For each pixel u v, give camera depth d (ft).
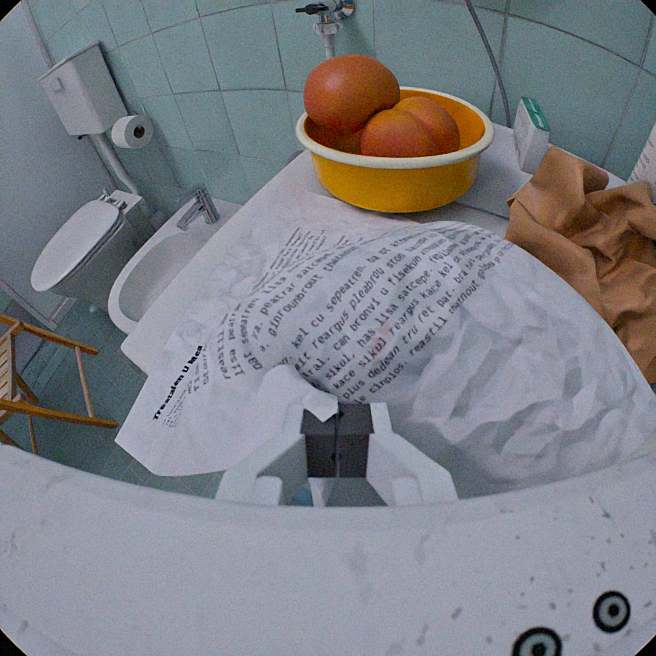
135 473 3.187
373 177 0.753
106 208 3.401
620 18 0.507
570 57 0.835
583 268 0.550
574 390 0.356
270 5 1.282
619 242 0.606
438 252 0.392
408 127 0.727
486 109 1.328
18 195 2.974
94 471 3.193
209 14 1.433
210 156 2.815
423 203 0.803
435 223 0.579
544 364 0.364
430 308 0.362
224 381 0.328
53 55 2.173
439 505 0.168
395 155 0.776
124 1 1.389
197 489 3.088
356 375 0.356
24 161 2.819
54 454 3.303
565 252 0.570
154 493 0.170
